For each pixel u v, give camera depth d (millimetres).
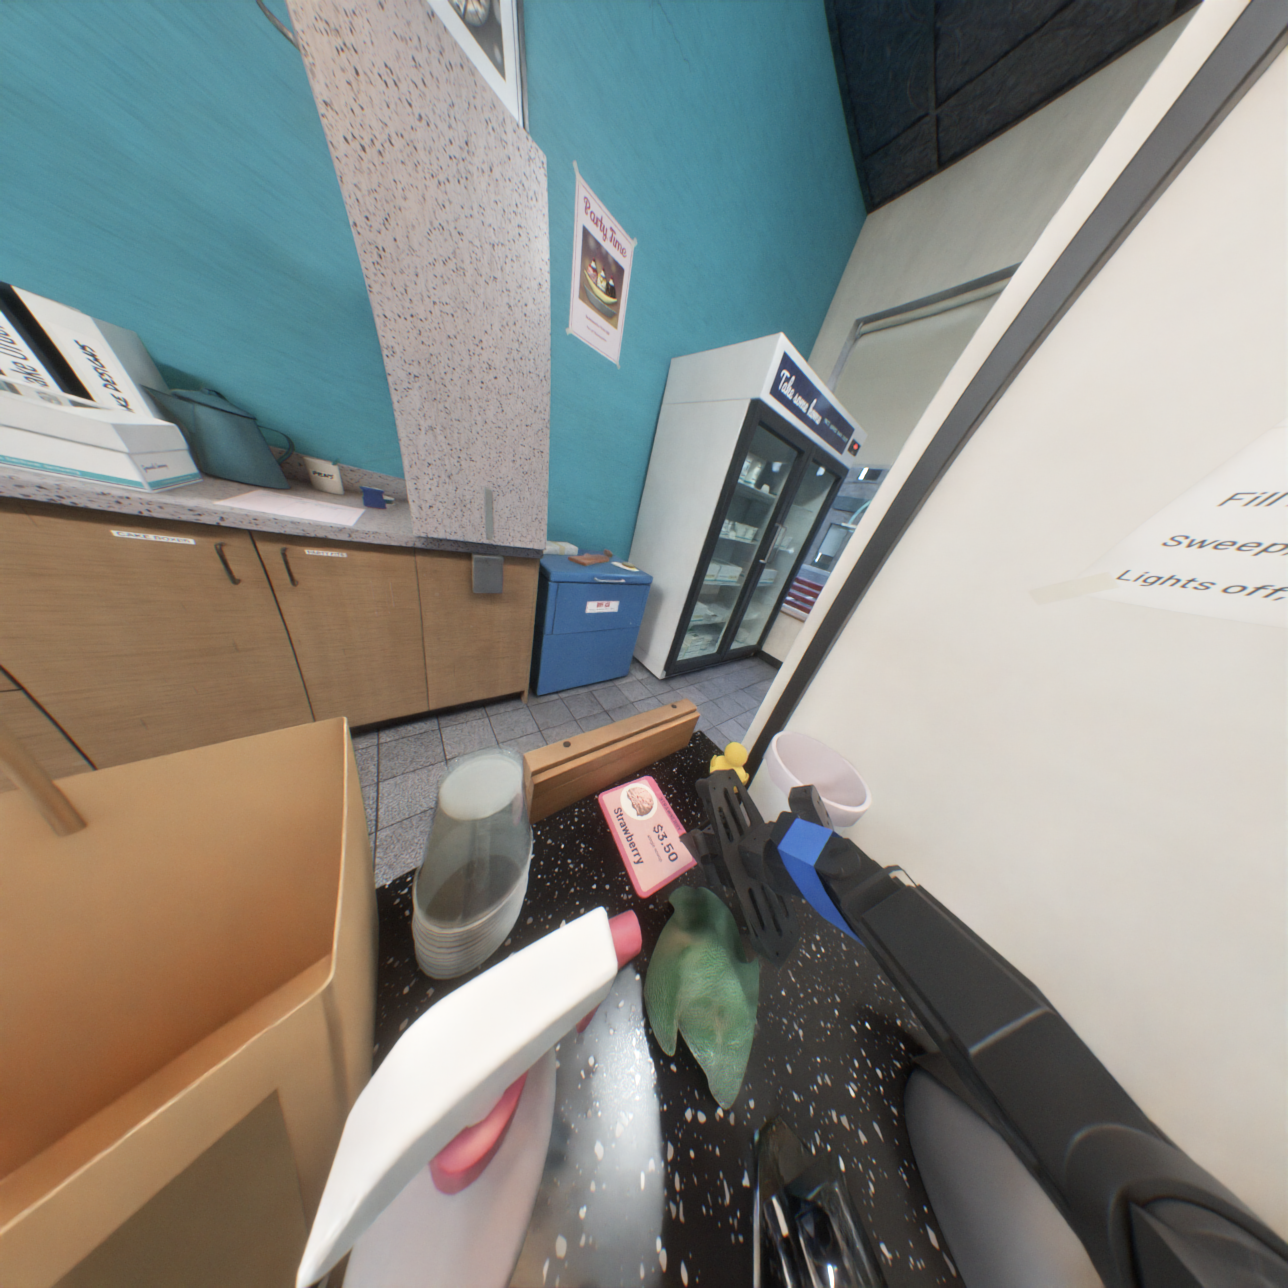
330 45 754
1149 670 346
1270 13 313
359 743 1296
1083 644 366
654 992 311
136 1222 118
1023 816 410
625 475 2072
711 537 1758
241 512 843
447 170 857
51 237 977
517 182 932
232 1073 113
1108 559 353
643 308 1696
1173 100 346
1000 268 1912
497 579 1245
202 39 985
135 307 1037
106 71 953
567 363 1595
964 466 413
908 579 458
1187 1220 112
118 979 218
